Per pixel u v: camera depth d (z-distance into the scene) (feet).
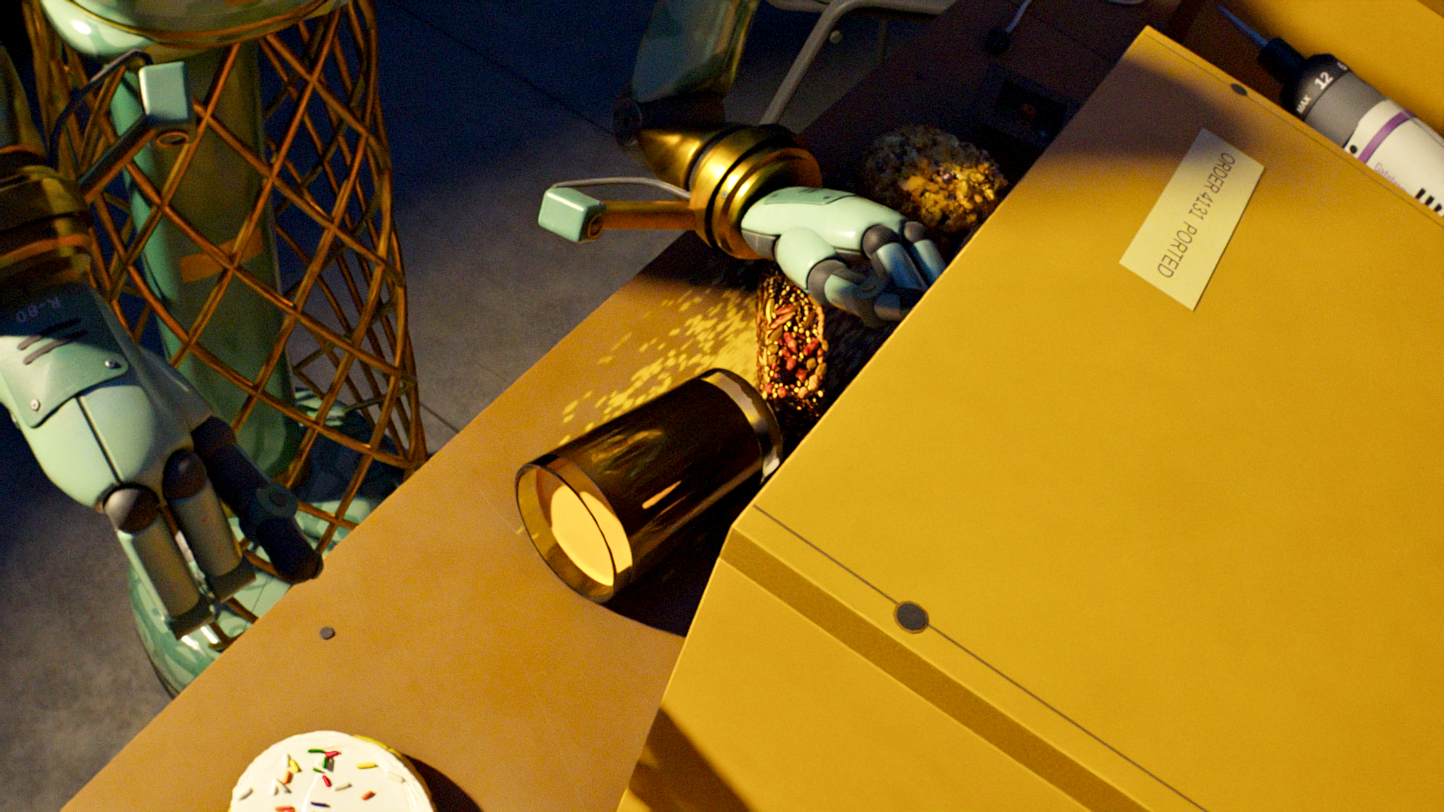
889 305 1.469
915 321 1.175
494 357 5.631
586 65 7.090
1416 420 1.271
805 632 1.024
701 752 1.301
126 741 4.147
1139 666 0.990
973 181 2.496
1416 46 2.533
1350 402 1.260
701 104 1.869
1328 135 2.123
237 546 1.104
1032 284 1.247
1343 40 2.634
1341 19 2.606
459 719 1.696
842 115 2.737
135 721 4.203
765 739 1.194
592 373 2.129
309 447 3.126
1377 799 0.956
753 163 1.717
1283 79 2.203
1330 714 1.001
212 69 2.748
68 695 4.187
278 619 1.719
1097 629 1.003
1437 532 1.171
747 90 7.275
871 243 1.554
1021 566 1.026
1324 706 1.005
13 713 4.082
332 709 1.657
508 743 1.691
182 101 1.229
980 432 1.107
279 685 1.658
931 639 0.963
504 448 1.994
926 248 1.574
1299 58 2.182
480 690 1.730
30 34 2.431
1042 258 1.277
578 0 7.482
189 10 2.003
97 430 0.999
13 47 6.188
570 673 1.780
